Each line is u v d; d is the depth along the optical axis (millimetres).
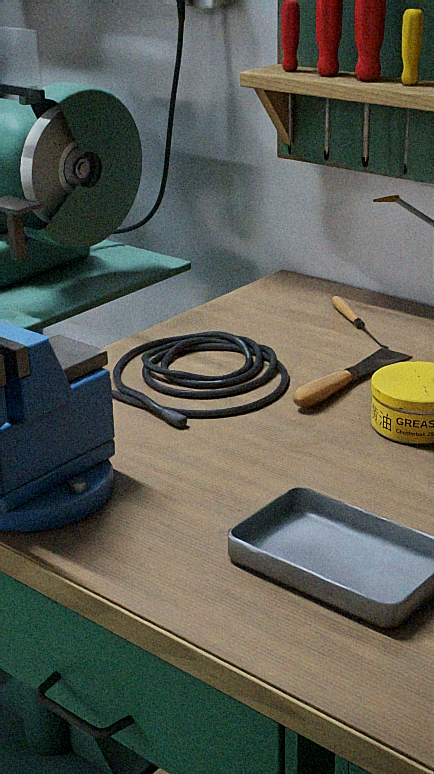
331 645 798
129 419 1129
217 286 1635
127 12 1568
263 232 1544
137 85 1603
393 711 735
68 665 973
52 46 1689
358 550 902
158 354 1259
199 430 1104
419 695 749
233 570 885
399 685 758
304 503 954
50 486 957
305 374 1219
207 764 887
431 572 872
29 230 1338
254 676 772
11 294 1408
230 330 1338
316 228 1482
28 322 1321
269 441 1080
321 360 1252
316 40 1346
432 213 1360
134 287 1436
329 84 1268
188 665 814
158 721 912
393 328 1333
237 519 954
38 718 1799
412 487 996
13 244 1318
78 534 937
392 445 1068
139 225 1579
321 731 743
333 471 1025
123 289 1422
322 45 1283
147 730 927
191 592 860
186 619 829
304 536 922
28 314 1344
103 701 956
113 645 917
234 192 1553
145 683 905
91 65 1649
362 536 918
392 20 1272
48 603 960
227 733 856
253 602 846
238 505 974
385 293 1446
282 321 1361
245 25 1445
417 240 1387
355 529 924
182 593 859
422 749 703
